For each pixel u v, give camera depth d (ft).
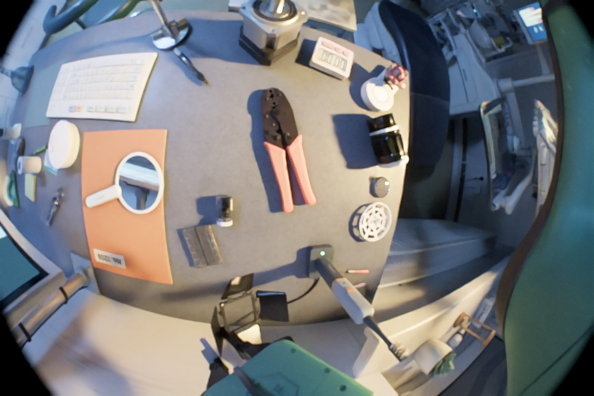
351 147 1.229
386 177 1.336
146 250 0.892
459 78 2.951
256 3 0.638
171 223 0.954
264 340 1.042
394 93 1.300
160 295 0.945
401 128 1.343
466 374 0.822
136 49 0.731
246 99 1.014
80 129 0.660
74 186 0.679
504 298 0.180
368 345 0.762
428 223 3.798
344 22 1.328
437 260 2.048
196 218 0.998
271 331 1.151
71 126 0.575
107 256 0.790
